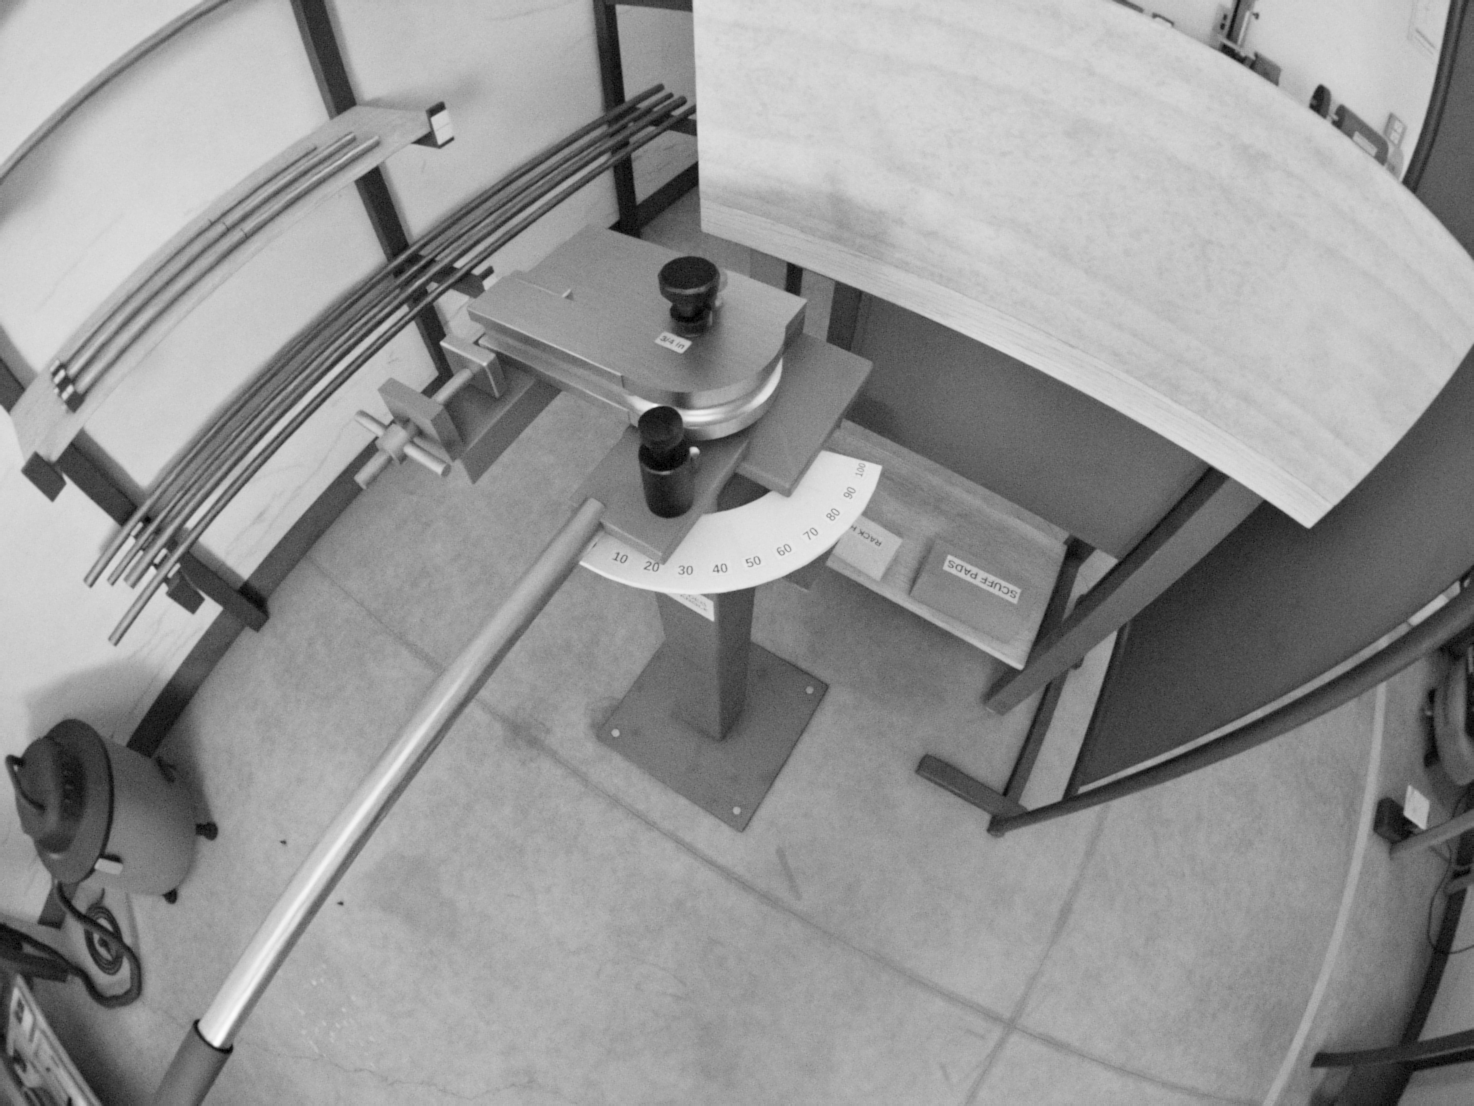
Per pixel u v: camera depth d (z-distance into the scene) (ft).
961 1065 3.042
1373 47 2.422
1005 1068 3.001
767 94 1.636
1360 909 3.041
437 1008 3.246
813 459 1.574
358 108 3.097
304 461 4.430
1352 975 2.753
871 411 2.920
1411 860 3.100
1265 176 1.004
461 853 3.745
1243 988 2.990
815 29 1.395
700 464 1.468
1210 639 2.260
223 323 3.288
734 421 1.410
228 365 3.466
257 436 3.261
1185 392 1.591
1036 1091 2.892
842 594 4.605
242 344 3.492
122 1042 2.662
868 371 1.690
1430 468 1.086
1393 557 1.203
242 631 4.490
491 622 1.272
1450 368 0.882
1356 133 2.834
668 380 1.313
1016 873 3.619
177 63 2.036
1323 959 2.924
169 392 3.141
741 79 1.634
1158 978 3.159
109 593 3.212
